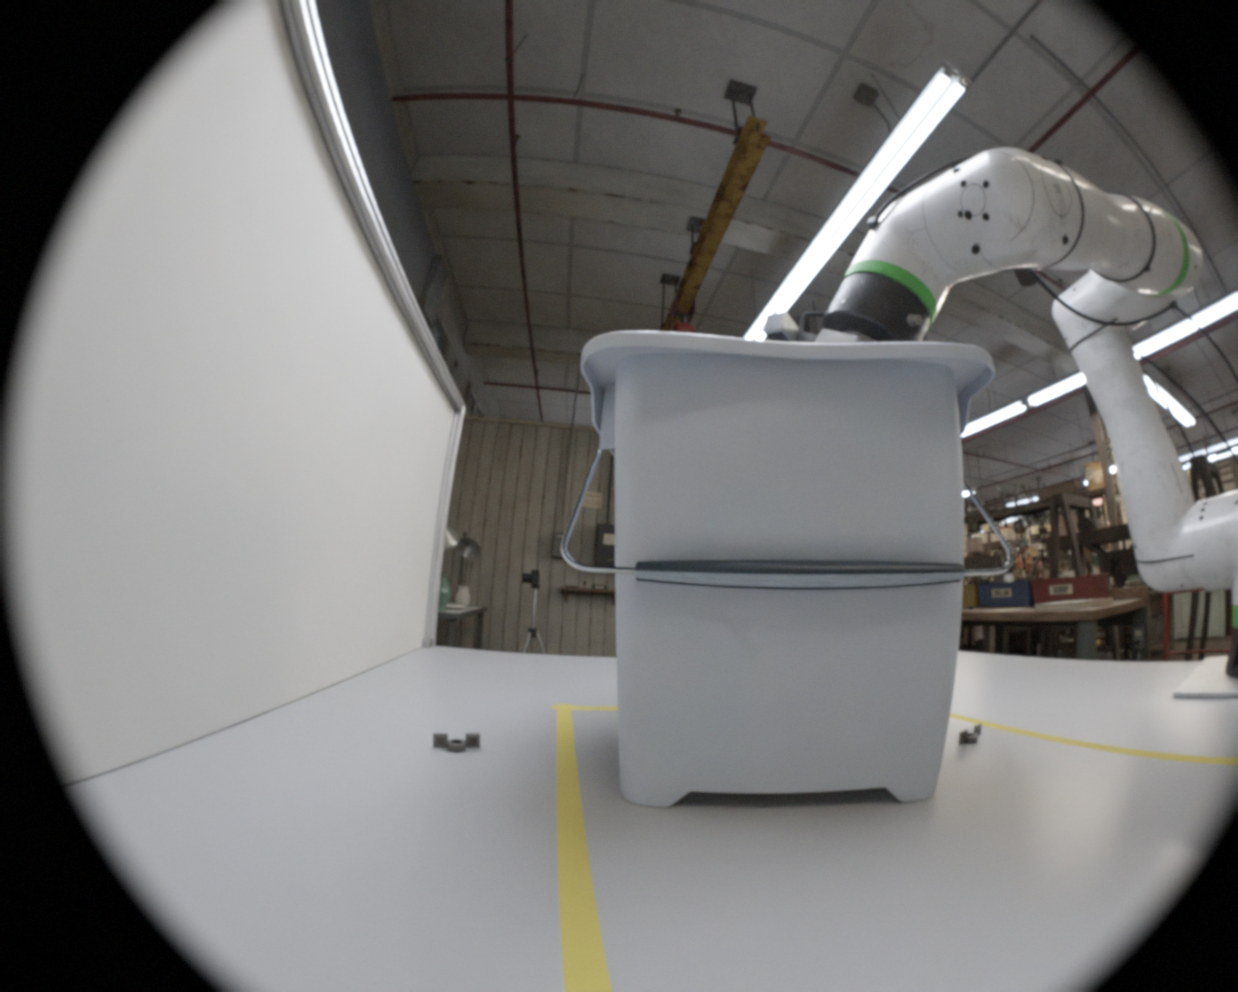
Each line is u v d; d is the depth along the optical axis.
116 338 0.124
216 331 0.218
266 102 0.173
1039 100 1.174
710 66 1.514
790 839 0.215
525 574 2.752
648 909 0.153
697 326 3.844
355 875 0.135
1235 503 0.252
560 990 0.096
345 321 0.416
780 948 0.121
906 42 1.175
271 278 0.268
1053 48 0.840
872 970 0.098
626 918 0.145
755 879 0.176
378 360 0.524
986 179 0.222
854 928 0.127
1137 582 2.496
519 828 0.218
